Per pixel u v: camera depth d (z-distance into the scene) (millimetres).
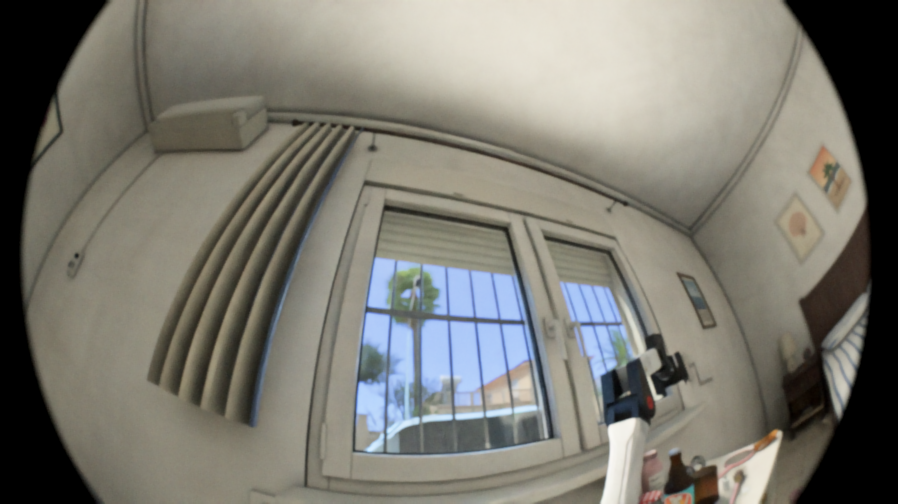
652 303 1019
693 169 1478
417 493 394
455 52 1033
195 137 787
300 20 773
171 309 339
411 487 401
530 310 814
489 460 460
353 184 953
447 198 1068
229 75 884
